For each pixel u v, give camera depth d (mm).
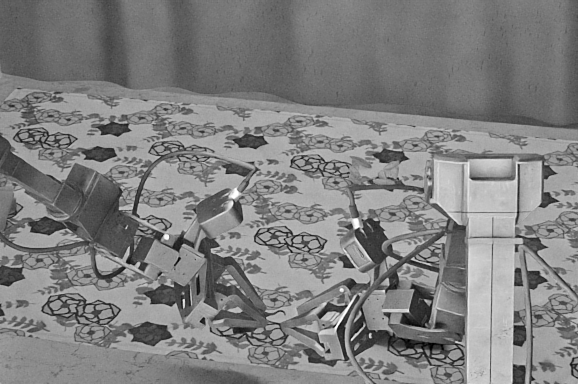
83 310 1903
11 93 2495
